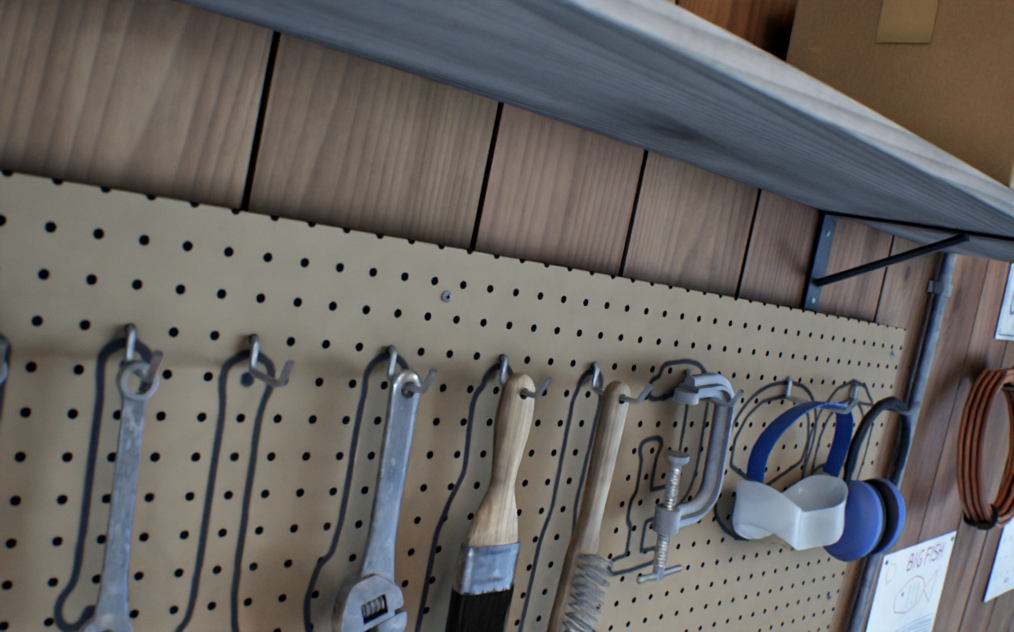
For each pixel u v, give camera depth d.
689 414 0.827
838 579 1.111
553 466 0.723
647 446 0.797
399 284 0.591
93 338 0.471
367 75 0.574
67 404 0.469
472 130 0.636
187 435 0.517
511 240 0.680
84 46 0.461
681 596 0.884
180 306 0.499
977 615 1.608
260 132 0.536
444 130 0.621
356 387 0.586
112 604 0.472
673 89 0.461
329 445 0.582
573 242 0.723
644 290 0.750
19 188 0.432
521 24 0.386
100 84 0.470
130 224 0.471
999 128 0.645
